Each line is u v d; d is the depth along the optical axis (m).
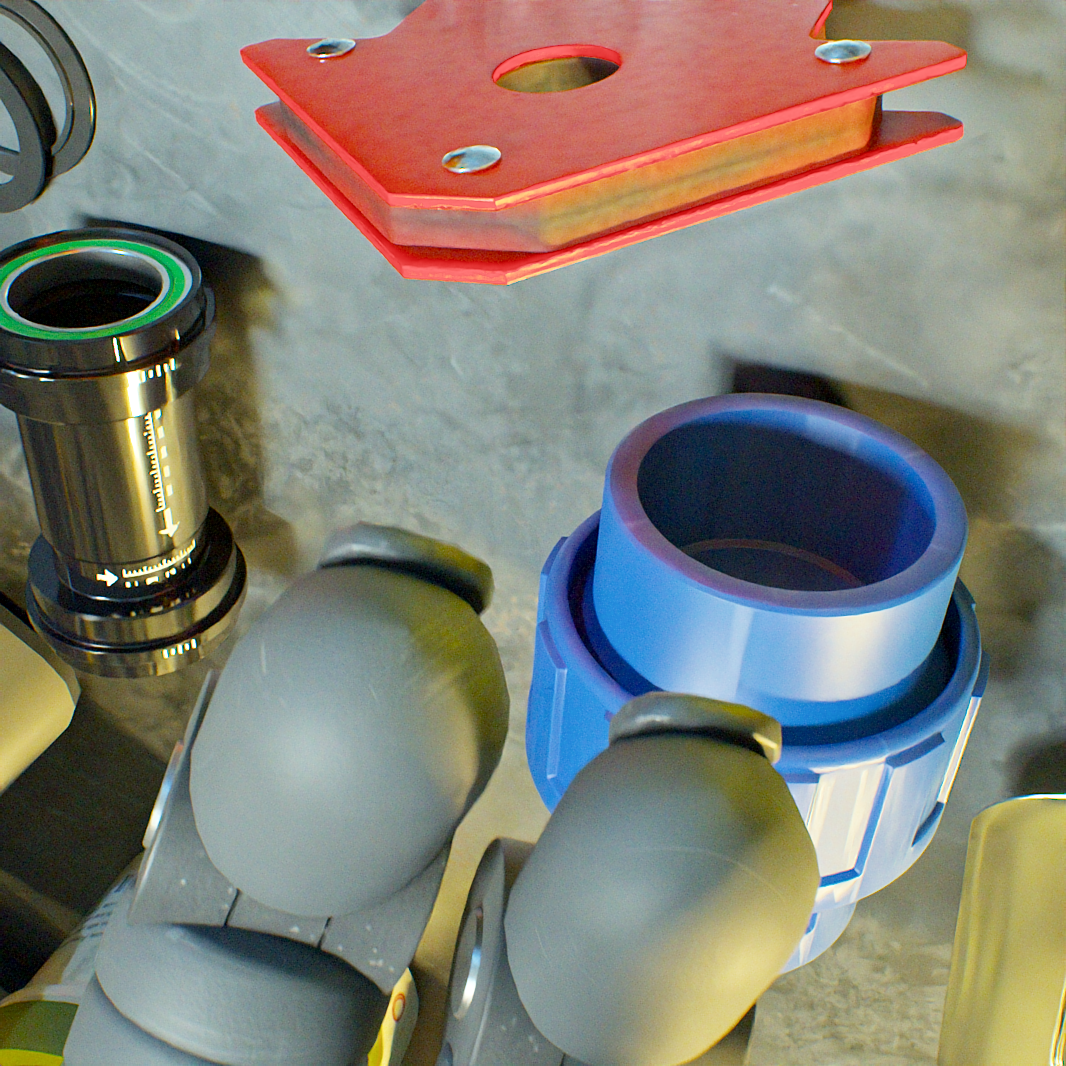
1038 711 0.321
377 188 0.205
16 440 0.381
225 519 0.372
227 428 0.353
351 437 0.341
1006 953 0.333
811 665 0.243
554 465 0.326
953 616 0.279
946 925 0.370
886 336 0.280
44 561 0.347
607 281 0.294
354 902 0.105
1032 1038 0.347
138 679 0.424
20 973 0.557
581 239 0.206
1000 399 0.280
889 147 0.219
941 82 0.249
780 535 0.297
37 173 0.321
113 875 0.492
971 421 0.285
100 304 0.329
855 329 0.282
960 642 0.272
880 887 0.274
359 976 0.112
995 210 0.259
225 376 0.344
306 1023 0.109
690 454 0.281
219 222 0.318
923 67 0.214
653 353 0.300
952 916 0.368
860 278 0.275
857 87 0.211
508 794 0.398
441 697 0.094
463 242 0.208
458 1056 0.113
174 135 0.309
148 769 0.449
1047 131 0.248
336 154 0.224
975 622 0.275
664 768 0.099
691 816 0.096
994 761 0.333
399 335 0.319
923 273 0.270
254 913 0.108
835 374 0.289
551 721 0.271
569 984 0.102
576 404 0.314
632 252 0.288
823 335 0.285
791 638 0.240
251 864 0.103
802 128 0.212
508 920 0.108
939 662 0.272
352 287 0.316
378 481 0.347
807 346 0.287
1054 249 0.260
